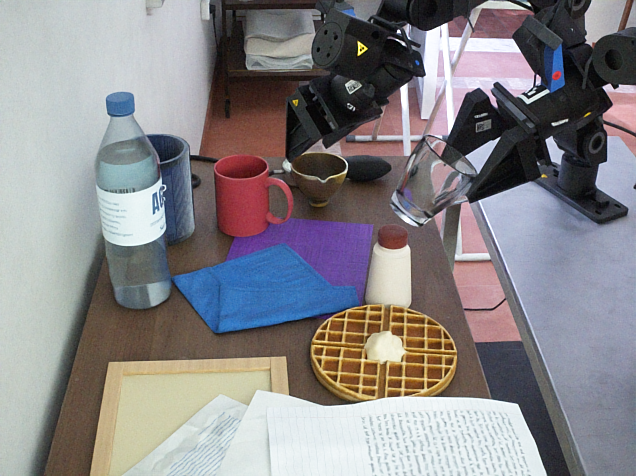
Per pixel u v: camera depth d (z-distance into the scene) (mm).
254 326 1028
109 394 912
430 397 914
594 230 1240
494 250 1224
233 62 3356
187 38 2514
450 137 988
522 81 3765
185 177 1165
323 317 1055
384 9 998
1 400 770
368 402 906
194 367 956
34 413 880
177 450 844
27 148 878
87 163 1175
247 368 958
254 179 1169
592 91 924
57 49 996
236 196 1176
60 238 1020
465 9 988
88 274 1174
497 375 1558
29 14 870
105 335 1016
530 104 928
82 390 929
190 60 2608
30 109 887
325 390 941
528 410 1475
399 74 978
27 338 867
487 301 2299
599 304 1077
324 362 962
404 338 995
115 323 1037
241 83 3662
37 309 910
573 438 869
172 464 825
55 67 989
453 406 908
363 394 912
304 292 1096
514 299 1118
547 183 1346
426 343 987
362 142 3155
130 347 998
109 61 1326
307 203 1305
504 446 863
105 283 1111
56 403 974
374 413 895
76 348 1089
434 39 3151
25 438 841
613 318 1051
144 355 986
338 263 1160
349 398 920
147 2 1688
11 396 802
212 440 856
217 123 3289
